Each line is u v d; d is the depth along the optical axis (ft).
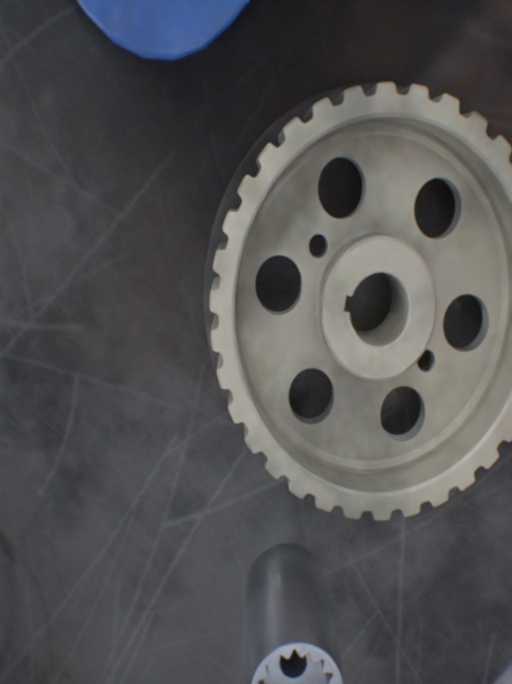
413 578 0.727
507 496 0.714
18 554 0.709
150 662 0.736
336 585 0.726
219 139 0.642
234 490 0.704
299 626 0.586
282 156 0.556
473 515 0.717
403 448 0.655
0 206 0.647
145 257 0.660
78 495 0.700
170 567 0.717
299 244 0.618
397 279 0.599
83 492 0.700
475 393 0.647
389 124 0.597
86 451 0.692
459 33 0.632
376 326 0.678
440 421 0.652
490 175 0.577
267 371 0.638
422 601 0.733
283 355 0.636
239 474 0.701
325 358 0.638
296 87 0.636
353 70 0.635
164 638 0.731
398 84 0.638
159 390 0.683
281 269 0.665
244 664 0.739
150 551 0.713
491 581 0.731
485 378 0.644
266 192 0.563
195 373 0.681
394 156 0.607
